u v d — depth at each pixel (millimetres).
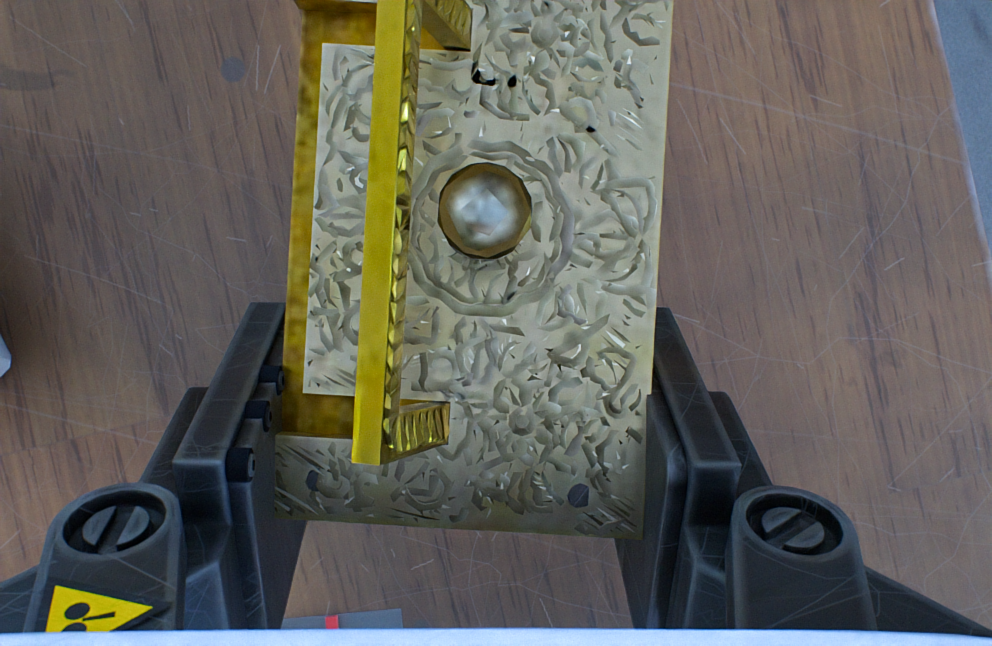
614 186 106
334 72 106
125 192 236
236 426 95
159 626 74
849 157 236
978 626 84
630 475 106
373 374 86
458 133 106
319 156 106
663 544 98
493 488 106
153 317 237
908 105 236
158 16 236
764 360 237
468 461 106
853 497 237
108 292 237
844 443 237
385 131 86
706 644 55
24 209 237
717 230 236
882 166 236
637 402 106
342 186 106
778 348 237
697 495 93
